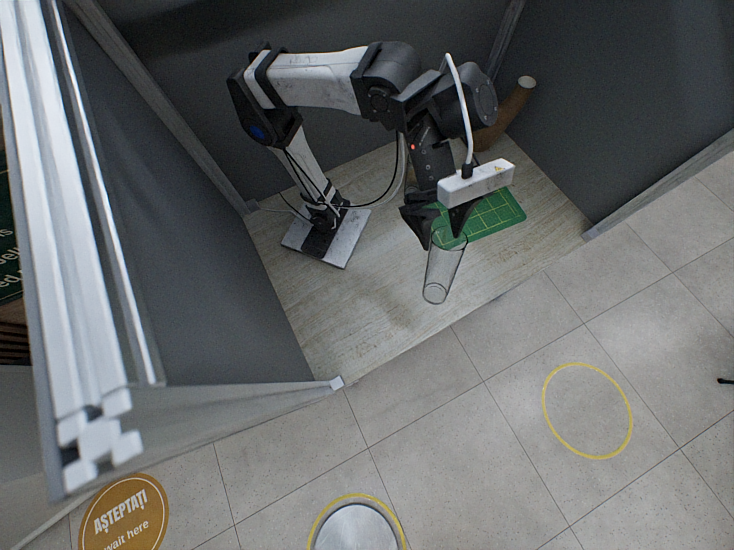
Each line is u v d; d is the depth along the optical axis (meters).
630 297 1.492
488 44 0.832
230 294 0.426
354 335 0.748
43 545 1.152
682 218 1.656
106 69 0.401
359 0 0.572
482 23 0.762
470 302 0.777
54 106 0.192
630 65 0.611
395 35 0.670
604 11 0.608
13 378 0.871
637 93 0.622
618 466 1.229
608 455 1.243
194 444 0.183
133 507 1.192
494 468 1.230
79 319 0.147
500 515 1.172
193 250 0.374
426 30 0.698
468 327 1.445
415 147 0.396
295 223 0.852
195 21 0.477
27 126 0.185
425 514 1.176
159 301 0.244
